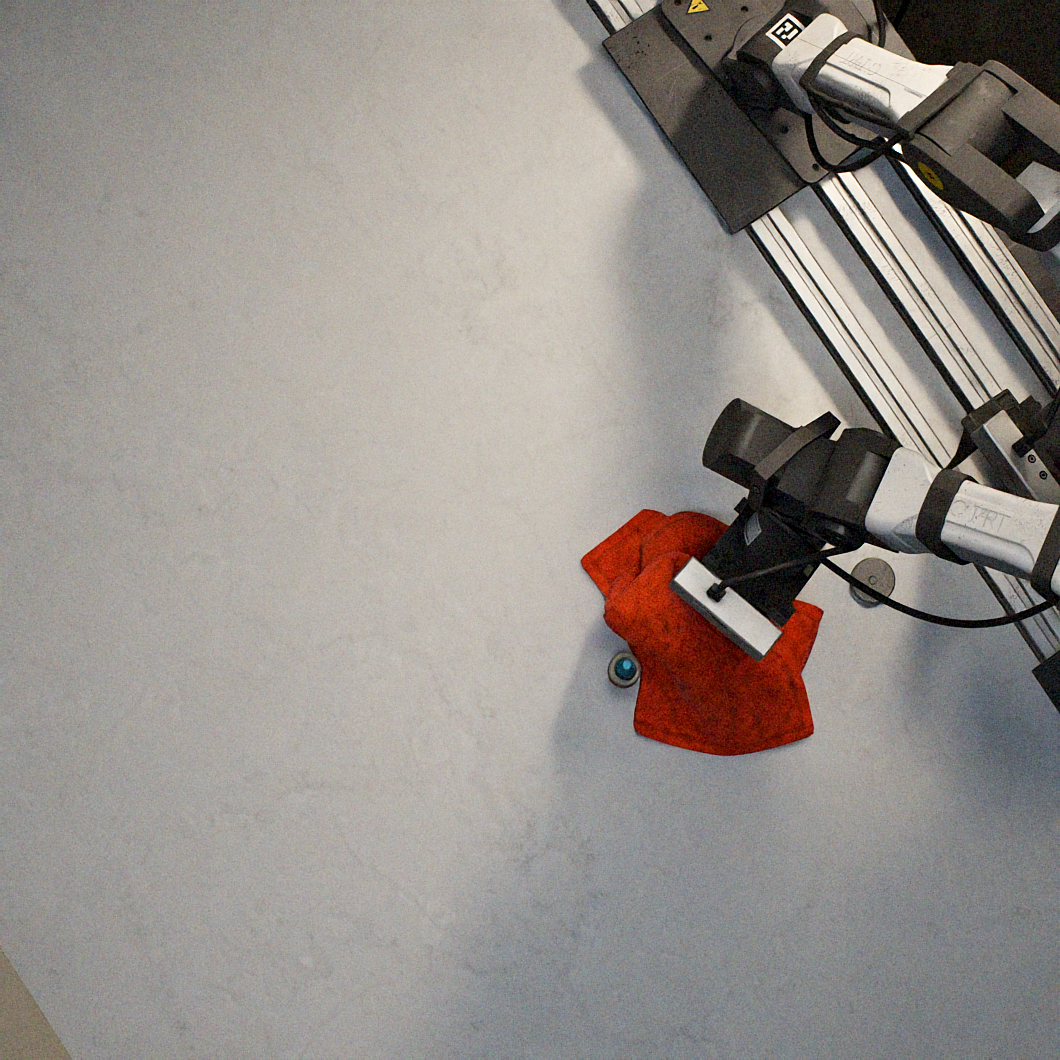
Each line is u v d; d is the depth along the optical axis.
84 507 2.433
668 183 2.462
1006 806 2.405
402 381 2.444
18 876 2.401
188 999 2.390
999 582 2.395
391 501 2.434
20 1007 2.313
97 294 2.453
